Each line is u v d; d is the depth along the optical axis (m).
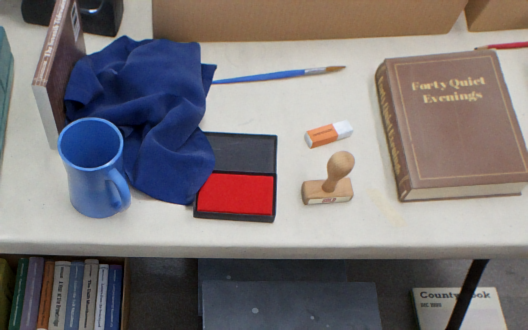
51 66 0.650
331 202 0.696
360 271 1.488
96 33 0.815
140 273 1.498
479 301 1.413
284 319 1.109
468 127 0.699
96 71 0.788
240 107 0.762
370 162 0.720
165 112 0.716
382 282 1.473
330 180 0.663
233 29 0.791
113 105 0.749
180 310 1.450
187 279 1.488
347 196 0.681
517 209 0.685
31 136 0.747
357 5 0.760
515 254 0.694
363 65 0.786
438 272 1.482
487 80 0.727
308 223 0.685
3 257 1.392
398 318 1.430
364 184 0.706
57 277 1.319
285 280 1.313
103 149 0.673
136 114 0.703
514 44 0.781
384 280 1.476
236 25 0.785
